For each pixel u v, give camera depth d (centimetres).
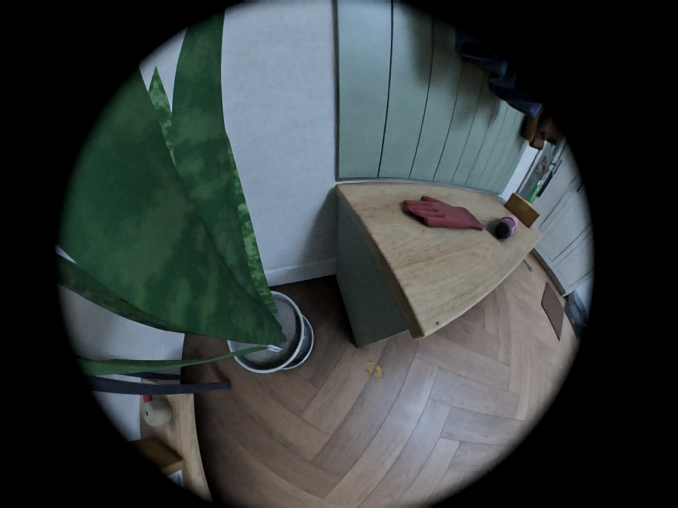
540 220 52.5
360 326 39.1
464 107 16.1
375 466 16.5
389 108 20.0
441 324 11.7
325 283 67.3
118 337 14.4
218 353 44.6
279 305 41.3
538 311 34.0
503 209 33.6
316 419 31.1
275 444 23.4
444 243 19.4
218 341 48.0
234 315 8.6
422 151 28.9
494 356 32.2
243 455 17.9
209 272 6.4
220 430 23.0
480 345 38.3
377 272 23.1
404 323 16.4
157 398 13.9
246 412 30.6
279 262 56.6
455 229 21.9
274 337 21.2
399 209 25.7
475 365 33.4
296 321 38.0
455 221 21.2
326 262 61.1
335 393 37.5
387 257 17.9
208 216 9.1
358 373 41.8
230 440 21.2
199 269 5.4
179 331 14.5
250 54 8.1
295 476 14.6
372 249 21.3
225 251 12.1
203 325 5.0
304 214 41.9
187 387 19.4
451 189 37.4
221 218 10.6
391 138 26.1
